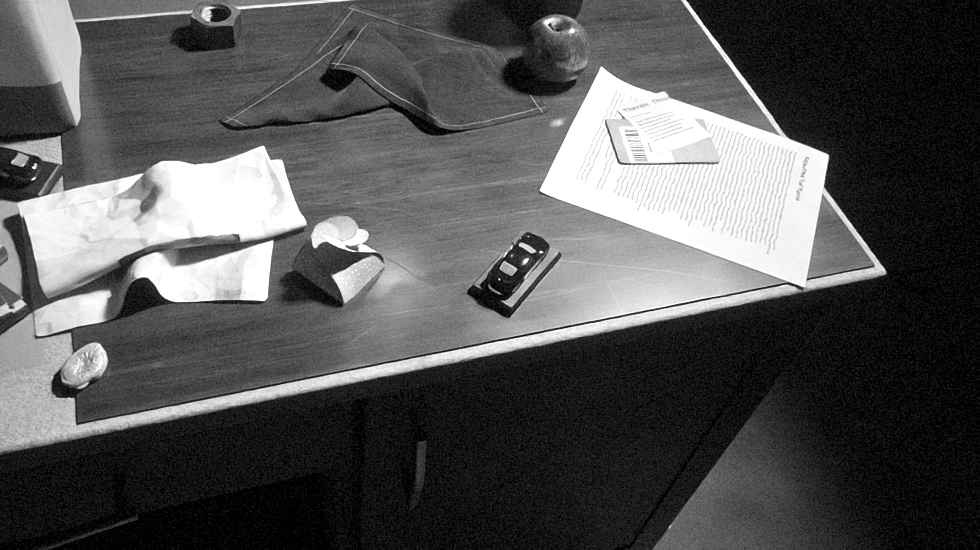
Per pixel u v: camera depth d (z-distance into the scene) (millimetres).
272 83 969
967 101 2631
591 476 1162
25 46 795
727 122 1022
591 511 1274
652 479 1246
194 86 950
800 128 2454
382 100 961
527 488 1125
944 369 1987
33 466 704
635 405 1023
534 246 833
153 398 715
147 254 766
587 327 816
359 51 973
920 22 2871
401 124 953
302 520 1265
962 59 2767
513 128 971
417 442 832
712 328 918
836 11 2850
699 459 1228
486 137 957
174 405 716
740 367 1030
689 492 1332
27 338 737
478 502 1111
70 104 866
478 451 990
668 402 1046
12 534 817
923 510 1757
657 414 1065
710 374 1019
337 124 941
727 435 1186
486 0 1115
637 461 1170
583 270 856
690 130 1000
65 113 867
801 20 2792
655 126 996
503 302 807
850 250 917
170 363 737
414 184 900
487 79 1015
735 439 1806
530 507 1183
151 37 992
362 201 876
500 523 1196
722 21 2735
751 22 2751
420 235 858
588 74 1047
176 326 760
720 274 874
